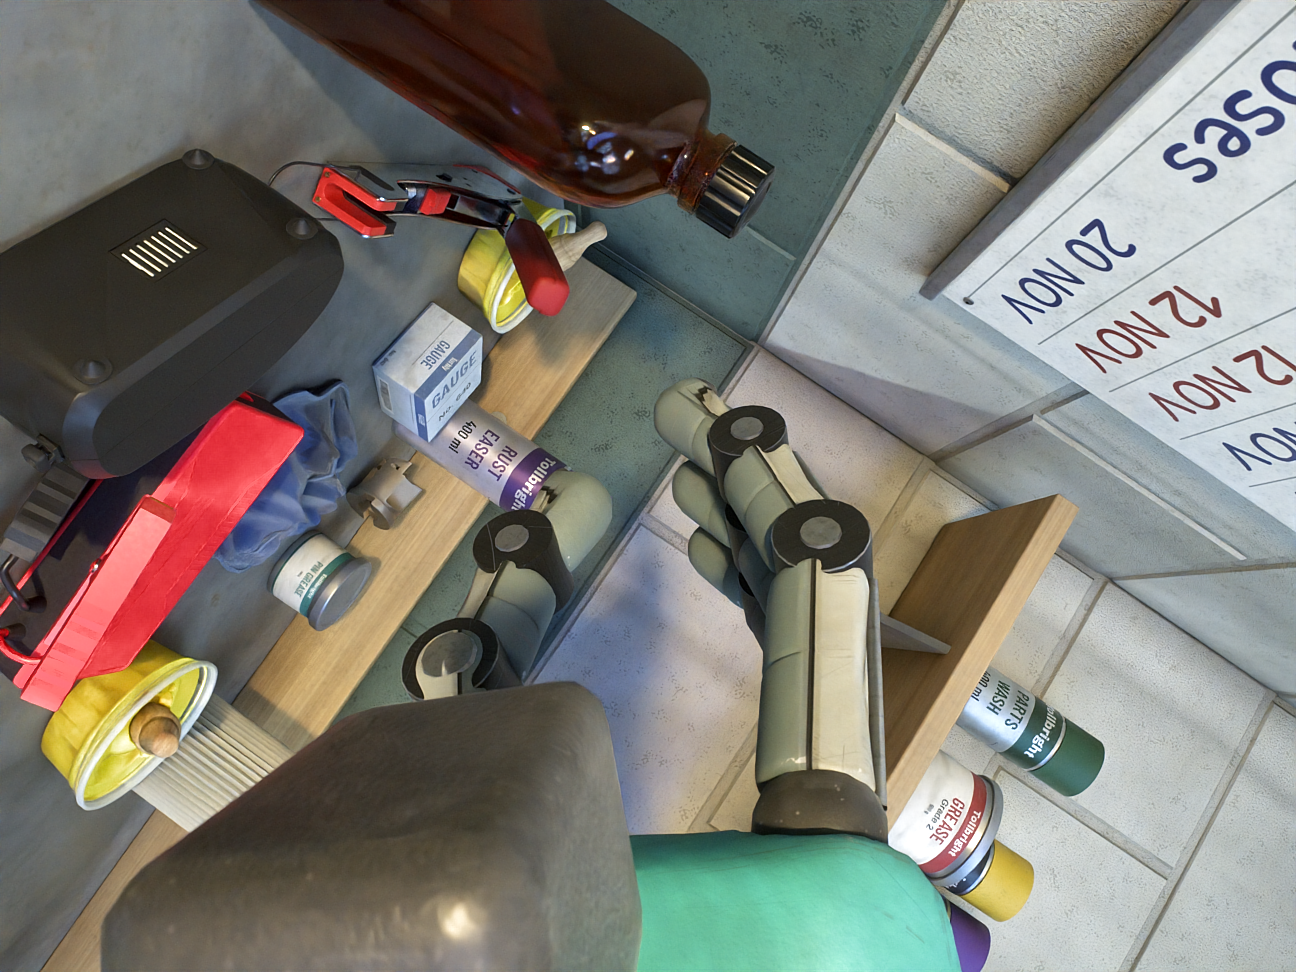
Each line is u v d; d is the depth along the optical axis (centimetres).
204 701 68.1
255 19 34.4
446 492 87.5
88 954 79.2
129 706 54.5
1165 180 39.9
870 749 10.7
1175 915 86.2
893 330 72.3
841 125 53.2
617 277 94.2
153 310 30.4
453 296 71.9
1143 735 89.0
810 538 12.6
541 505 17.6
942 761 68.6
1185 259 43.4
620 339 93.1
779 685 11.1
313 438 57.7
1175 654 90.4
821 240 67.3
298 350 54.2
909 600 85.9
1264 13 30.4
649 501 90.9
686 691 87.7
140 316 30.1
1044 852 86.7
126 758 59.1
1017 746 79.7
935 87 45.7
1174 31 32.9
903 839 67.0
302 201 45.0
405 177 49.4
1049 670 90.0
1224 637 85.4
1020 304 55.6
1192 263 43.4
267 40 35.7
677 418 15.9
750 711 87.7
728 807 86.1
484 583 16.3
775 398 92.9
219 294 31.6
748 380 93.0
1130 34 36.1
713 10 50.9
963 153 49.4
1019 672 89.5
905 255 61.5
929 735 64.4
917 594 84.8
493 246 67.0
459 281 69.9
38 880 66.4
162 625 60.0
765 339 91.3
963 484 92.7
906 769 64.0
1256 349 45.8
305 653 84.5
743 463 14.3
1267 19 30.5
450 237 64.3
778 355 92.4
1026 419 72.1
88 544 42.1
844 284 70.5
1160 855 87.2
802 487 13.9
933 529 91.4
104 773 56.9
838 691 10.9
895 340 73.6
